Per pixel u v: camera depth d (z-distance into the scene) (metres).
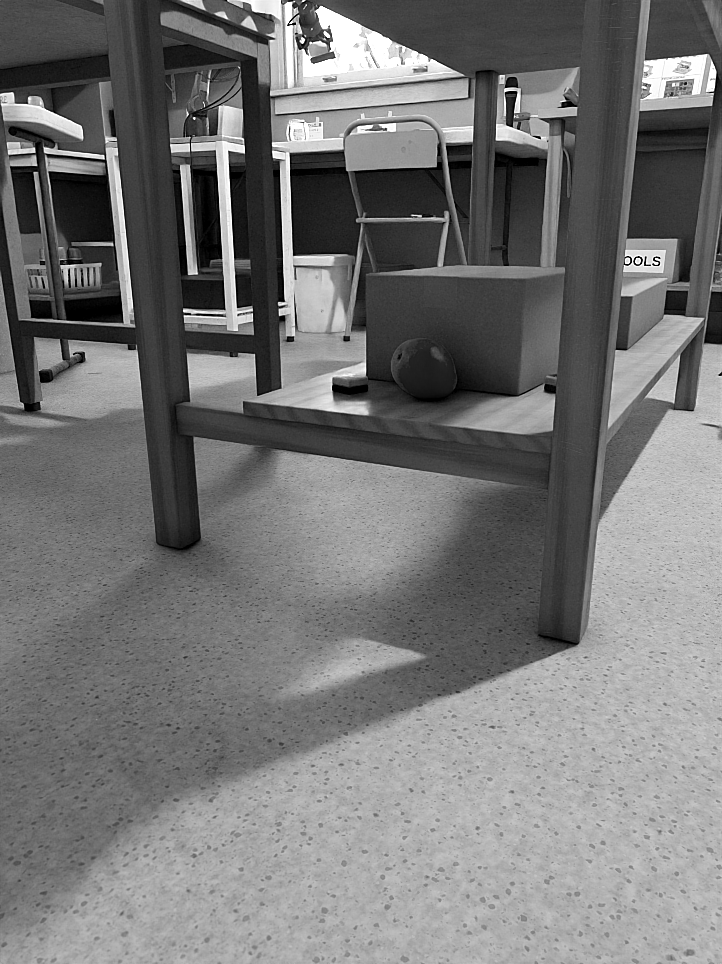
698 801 0.570
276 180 3.837
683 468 1.361
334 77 3.605
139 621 0.837
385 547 1.029
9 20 1.203
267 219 1.400
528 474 0.770
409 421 0.807
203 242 4.070
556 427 0.730
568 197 3.166
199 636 0.805
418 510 1.164
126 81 0.852
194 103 2.553
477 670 0.740
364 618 0.841
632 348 1.285
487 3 1.261
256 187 1.380
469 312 0.923
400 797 0.575
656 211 3.065
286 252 2.833
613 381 1.008
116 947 0.456
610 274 0.668
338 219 3.736
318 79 3.661
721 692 0.703
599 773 0.599
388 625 0.826
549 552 0.770
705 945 0.455
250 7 1.275
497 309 0.903
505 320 0.901
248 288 2.728
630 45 0.613
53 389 2.072
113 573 0.955
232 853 0.524
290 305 2.890
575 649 0.777
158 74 0.867
